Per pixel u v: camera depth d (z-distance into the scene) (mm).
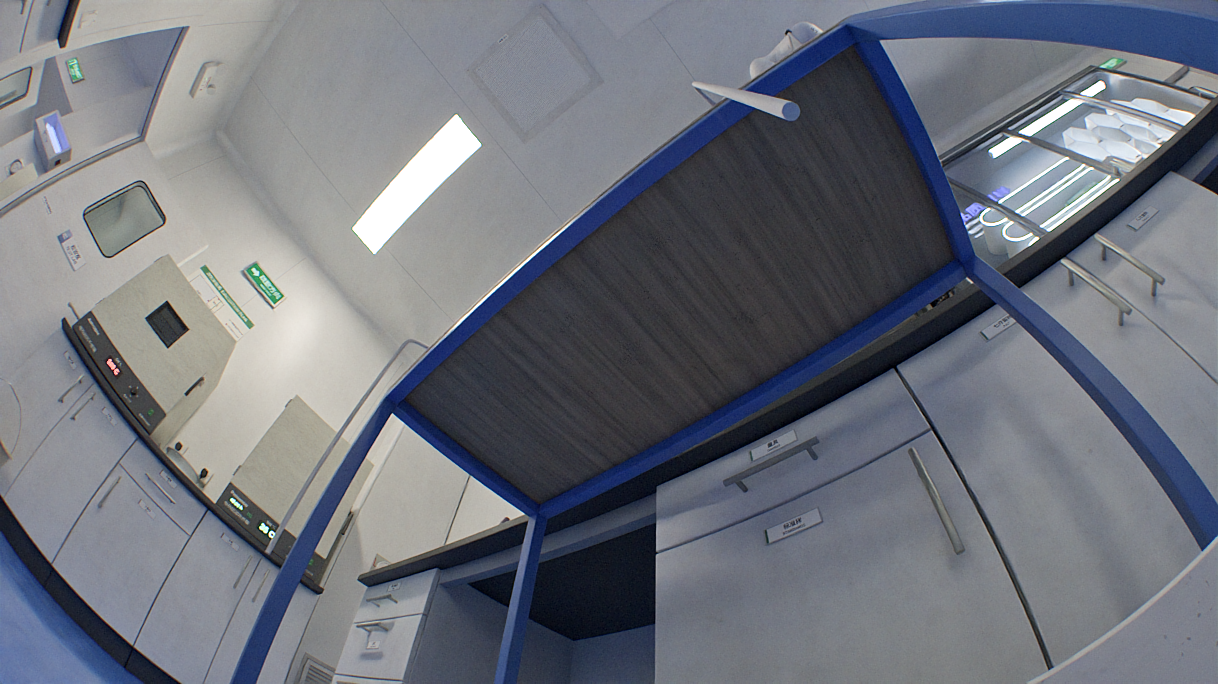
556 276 602
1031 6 150
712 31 2174
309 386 2444
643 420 732
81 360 790
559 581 1099
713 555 661
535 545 781
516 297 619
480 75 2283
